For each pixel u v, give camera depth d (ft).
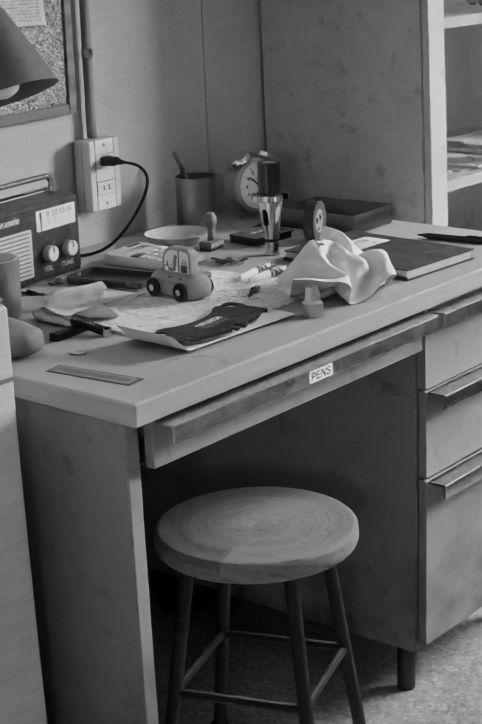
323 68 9.763
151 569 10.019
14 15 8.322
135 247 8.704
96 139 8.879
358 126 9.705
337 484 8.517
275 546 7.099
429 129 9.372
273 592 9.052
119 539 6.538
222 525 7.365
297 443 8.633
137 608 6.582
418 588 8.357
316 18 9.695
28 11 8.395
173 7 9.363
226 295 7.775
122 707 6.825
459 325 8.136
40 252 8.243
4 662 6.564
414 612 8.387
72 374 6.638
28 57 6.557
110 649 6.771
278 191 8.512
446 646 9.139
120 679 6.781
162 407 6.352
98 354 6.922
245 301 7.645
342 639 7.739
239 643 9.318
